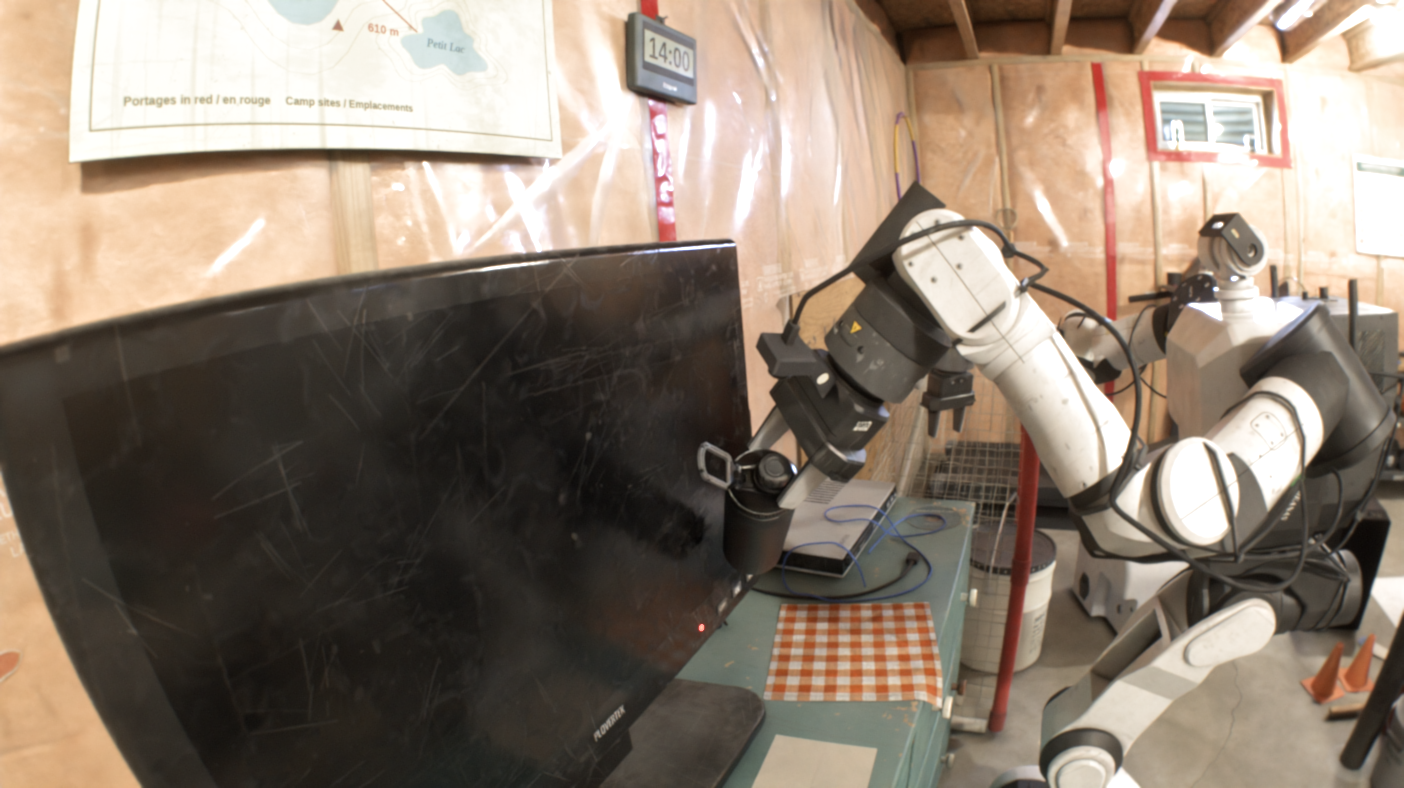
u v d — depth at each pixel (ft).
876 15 8.938
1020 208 10.647
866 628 3.004
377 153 1.935
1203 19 8.019
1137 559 1.384
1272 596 2.047
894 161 9.235
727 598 2.710
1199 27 8.067
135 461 0.728
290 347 1.000
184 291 1.373
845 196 6.983
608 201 3.117
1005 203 10.759
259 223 1.532
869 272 1.677
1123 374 10.449
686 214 3.894
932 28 10.566
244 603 0.900
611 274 1.901
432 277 1.304
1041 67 9.776
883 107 9.103
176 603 0.777
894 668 2.660
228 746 0.822
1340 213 7.602
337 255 1.870
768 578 3.615
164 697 0.728
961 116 10.671
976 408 11.971
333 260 1.838
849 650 2.839
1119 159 9.570
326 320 1.070
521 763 1.545
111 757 1.011
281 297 0.980
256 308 0.932
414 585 1.268
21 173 0.863
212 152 1.372
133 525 0.718
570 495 1.760
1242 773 3.700
